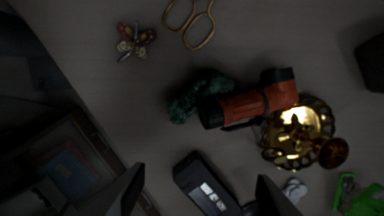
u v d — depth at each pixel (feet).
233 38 0.957
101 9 0.864
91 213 0.243
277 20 0.962
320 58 1.030
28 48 2.142
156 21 0.901
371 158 1.208
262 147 1.031
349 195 1.171
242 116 0.851
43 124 3.811
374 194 1.067
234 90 0.953
